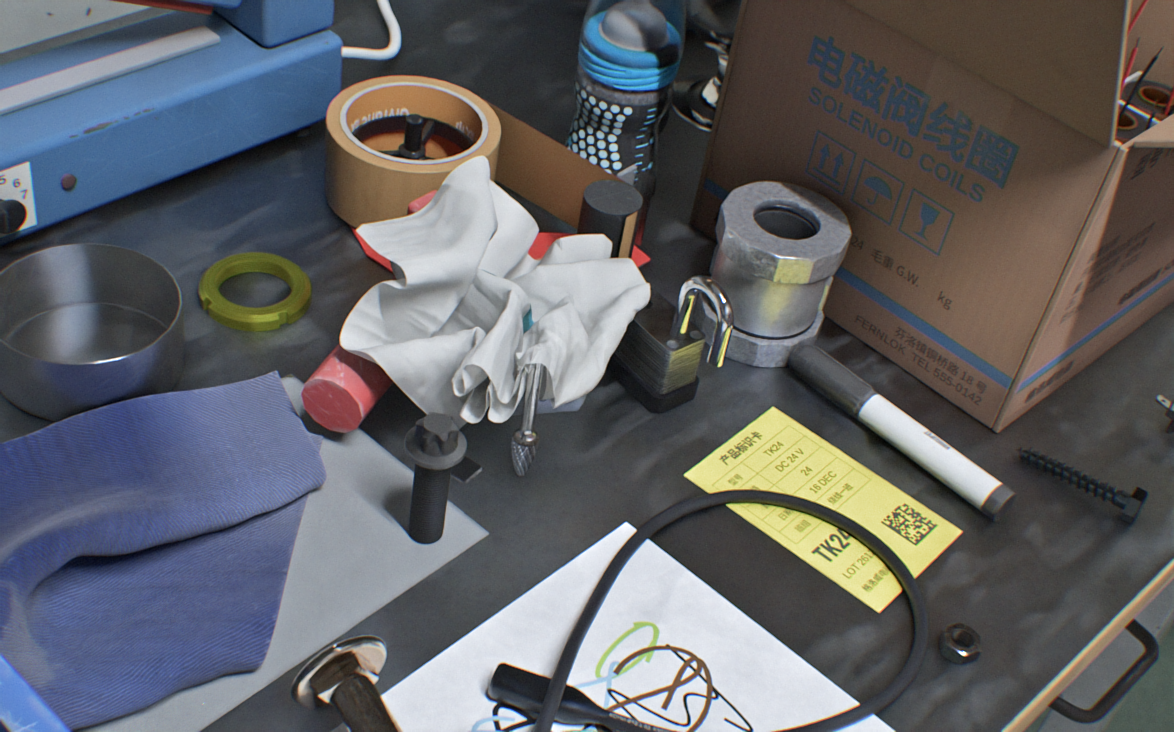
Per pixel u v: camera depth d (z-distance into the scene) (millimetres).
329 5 886
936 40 723
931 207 776
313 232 856
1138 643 1212
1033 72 684
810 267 775
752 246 774
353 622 660
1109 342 863
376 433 746
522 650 660
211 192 871
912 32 734
